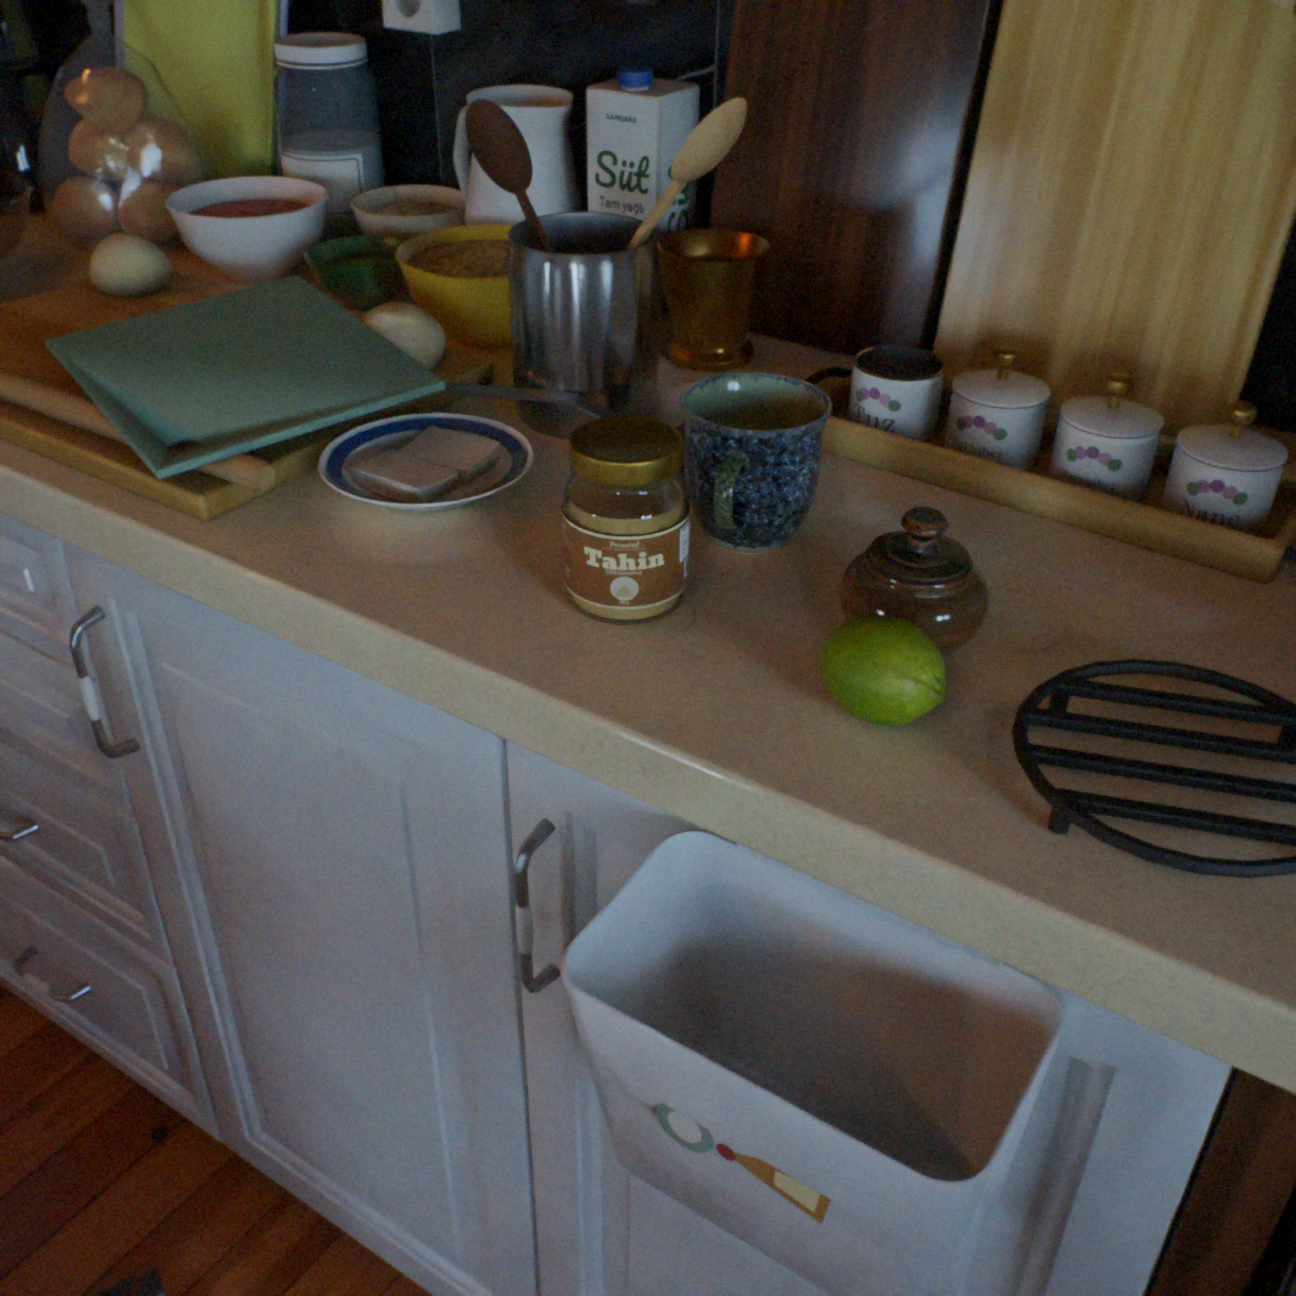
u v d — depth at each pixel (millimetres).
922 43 1020
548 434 997
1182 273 967
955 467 919
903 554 733
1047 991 627
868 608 731
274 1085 1245
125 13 1464
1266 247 932
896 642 668
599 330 943
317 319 1030
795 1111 583
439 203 1370
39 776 1220
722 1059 803
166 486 881
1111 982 585
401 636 768
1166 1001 573
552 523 883
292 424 889
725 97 1124
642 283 946
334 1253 1409
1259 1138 612
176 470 851
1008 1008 651
